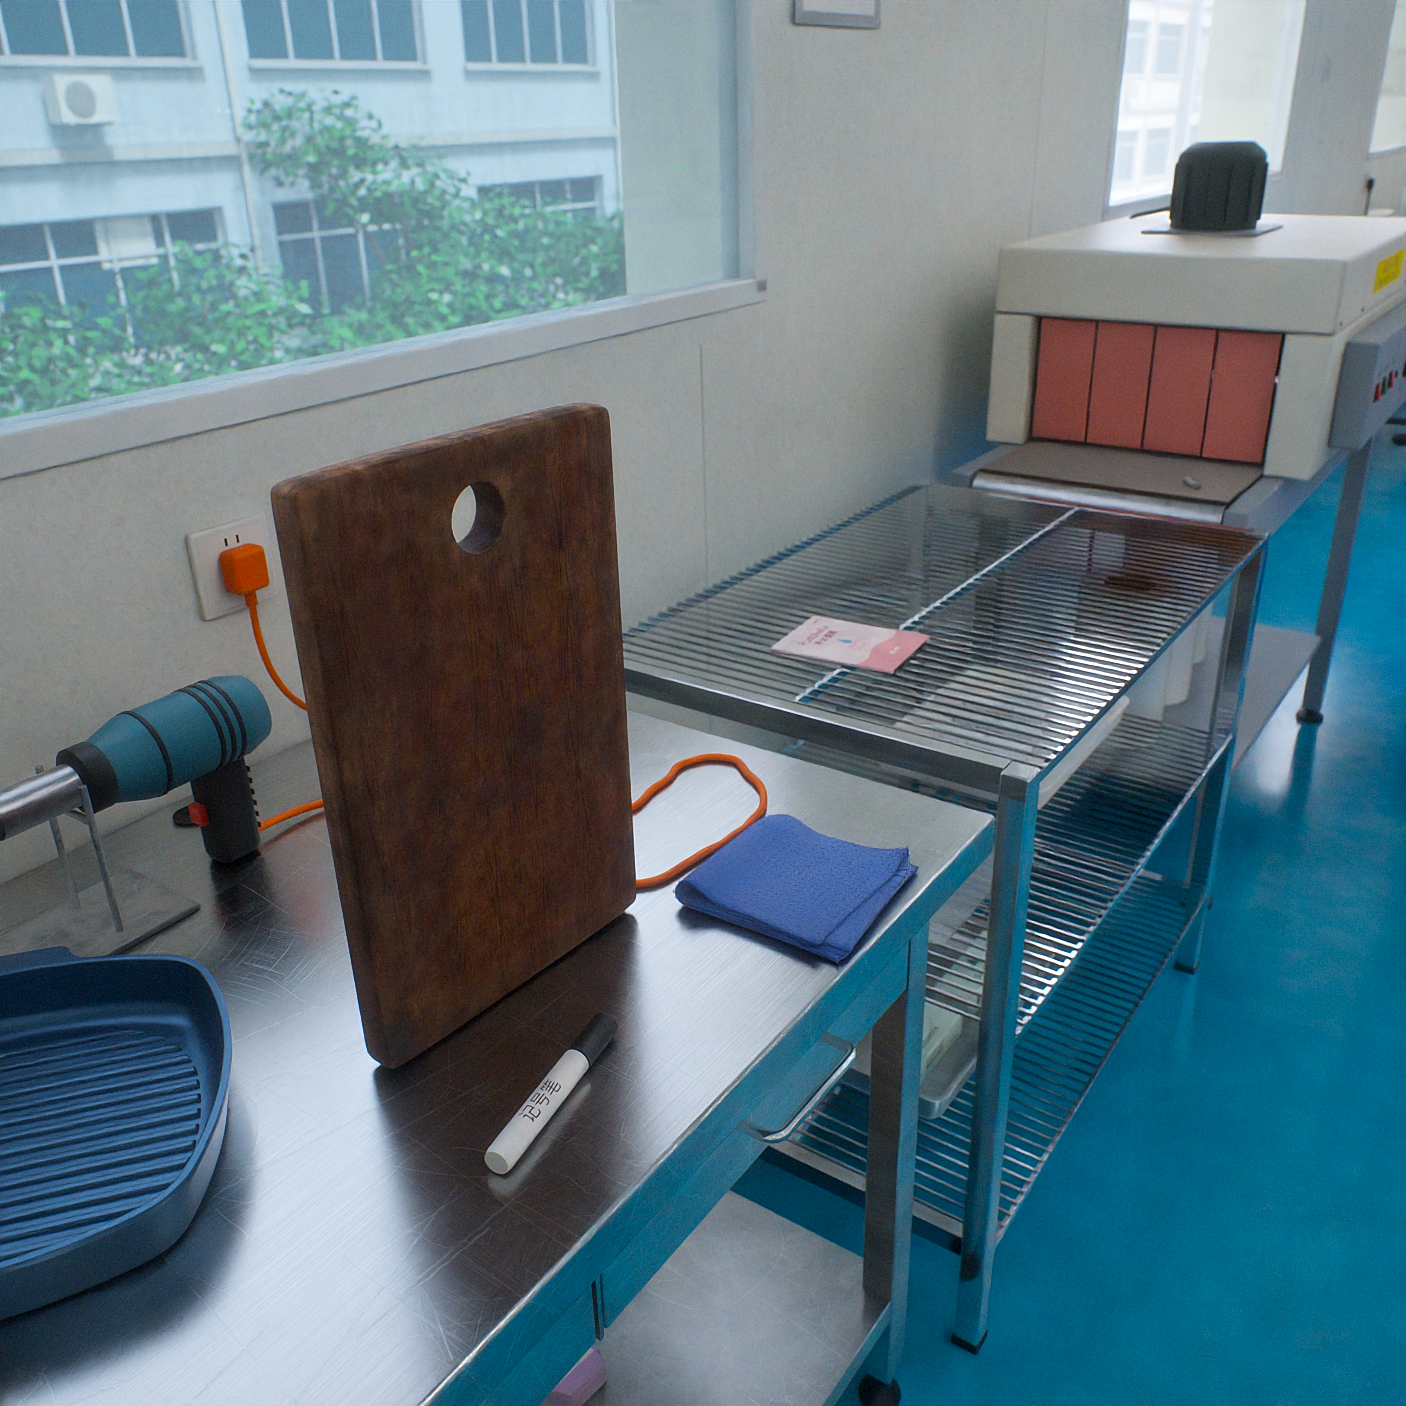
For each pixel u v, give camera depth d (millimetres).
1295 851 2499
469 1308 695
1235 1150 1795
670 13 1841
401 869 817
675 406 1745
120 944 998
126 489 1119
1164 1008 2077
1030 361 2233
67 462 1065
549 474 835
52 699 1106
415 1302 699
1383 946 2215
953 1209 1710
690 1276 1403
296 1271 719
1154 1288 1590
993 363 2264
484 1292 704
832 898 1024
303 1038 901
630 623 1772
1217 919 2298
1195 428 2125
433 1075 863
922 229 2214
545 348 1502
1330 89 4420
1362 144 5062
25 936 1011
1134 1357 1504
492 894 891
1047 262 2147
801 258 1921
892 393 2259
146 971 905
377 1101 842
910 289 2227
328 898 1061
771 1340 1328
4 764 1084
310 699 752
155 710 1023
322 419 1272
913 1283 1604
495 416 1468
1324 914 2305
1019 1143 1816
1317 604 3701
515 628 845
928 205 2212
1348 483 2780
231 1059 808
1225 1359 1499
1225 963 2182
